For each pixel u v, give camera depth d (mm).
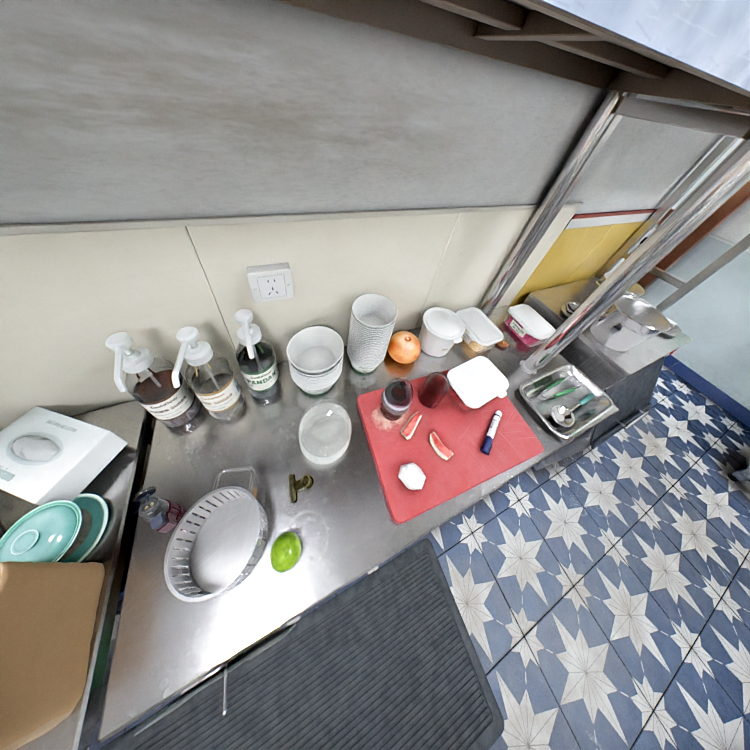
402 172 529
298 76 364
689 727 830
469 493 596
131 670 372
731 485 1431
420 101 451
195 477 544
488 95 492
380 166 502
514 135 577
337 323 771
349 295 708
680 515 1282
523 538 1124
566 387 861
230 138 381
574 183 710
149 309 505
